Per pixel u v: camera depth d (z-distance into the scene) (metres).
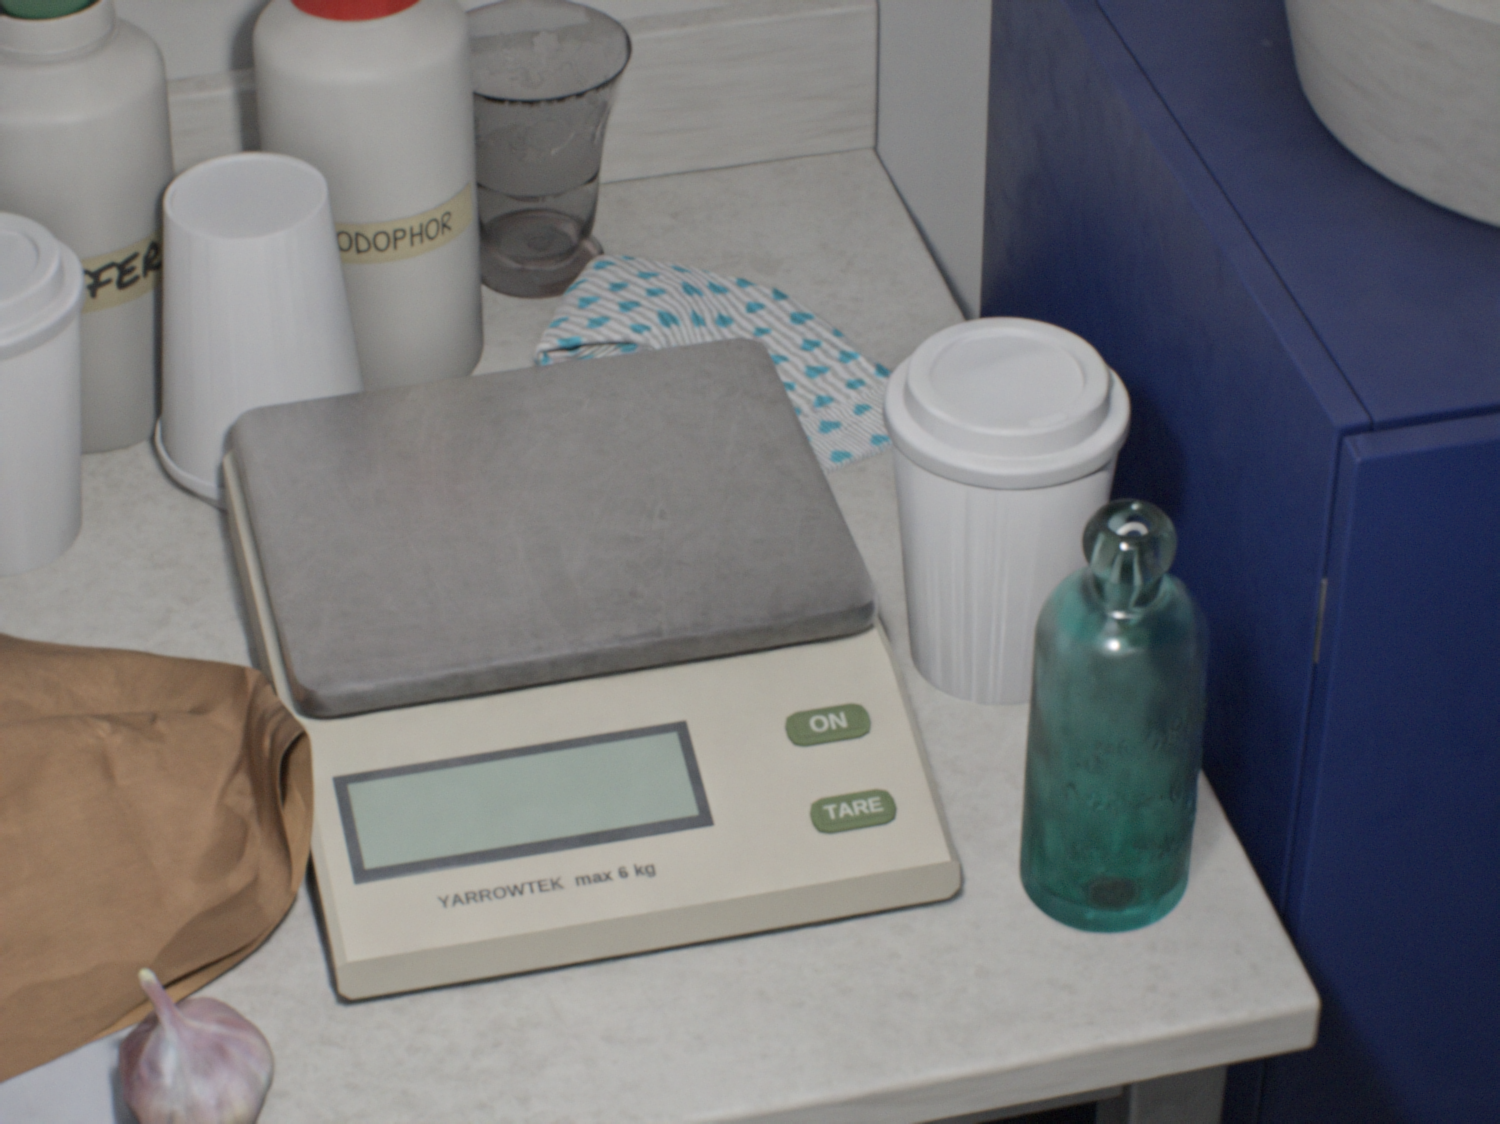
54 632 1.526
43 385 1.503
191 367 1.549
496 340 1.691
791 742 1.403
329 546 1.447
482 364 1.676
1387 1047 1.625
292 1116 1.311
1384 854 1.551
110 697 1.479
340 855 1.361
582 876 1.363
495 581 1.429
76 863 1.390
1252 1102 1.657
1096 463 1.417
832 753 1.402
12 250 1.510
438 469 1.486
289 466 1.488
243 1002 1.357
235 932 1.368
